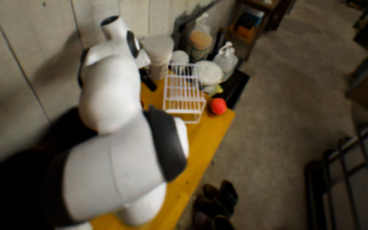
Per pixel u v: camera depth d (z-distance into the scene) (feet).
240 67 8.852
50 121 2.790
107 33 2.193
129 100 1.098
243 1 8.099
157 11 3.795
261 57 9.630
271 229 4.635
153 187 0.955
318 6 15.782
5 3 1.767
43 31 2.156
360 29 12.102
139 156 0.931
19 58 2.071
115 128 1.030
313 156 6.148
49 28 2.197
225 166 5.559
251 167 5.637
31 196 2.032
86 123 1.050
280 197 5.165
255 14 9.411
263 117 6.990
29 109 2.432
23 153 2.267
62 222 0.851
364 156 3.849
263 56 9.714
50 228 2.148
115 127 1.033
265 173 5.566
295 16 13.748
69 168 0.910
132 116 1.072
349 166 4.278
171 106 3.577
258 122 6.805
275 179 5.483
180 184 2.666
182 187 2.643
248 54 8.939
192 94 3.850
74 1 2.301
